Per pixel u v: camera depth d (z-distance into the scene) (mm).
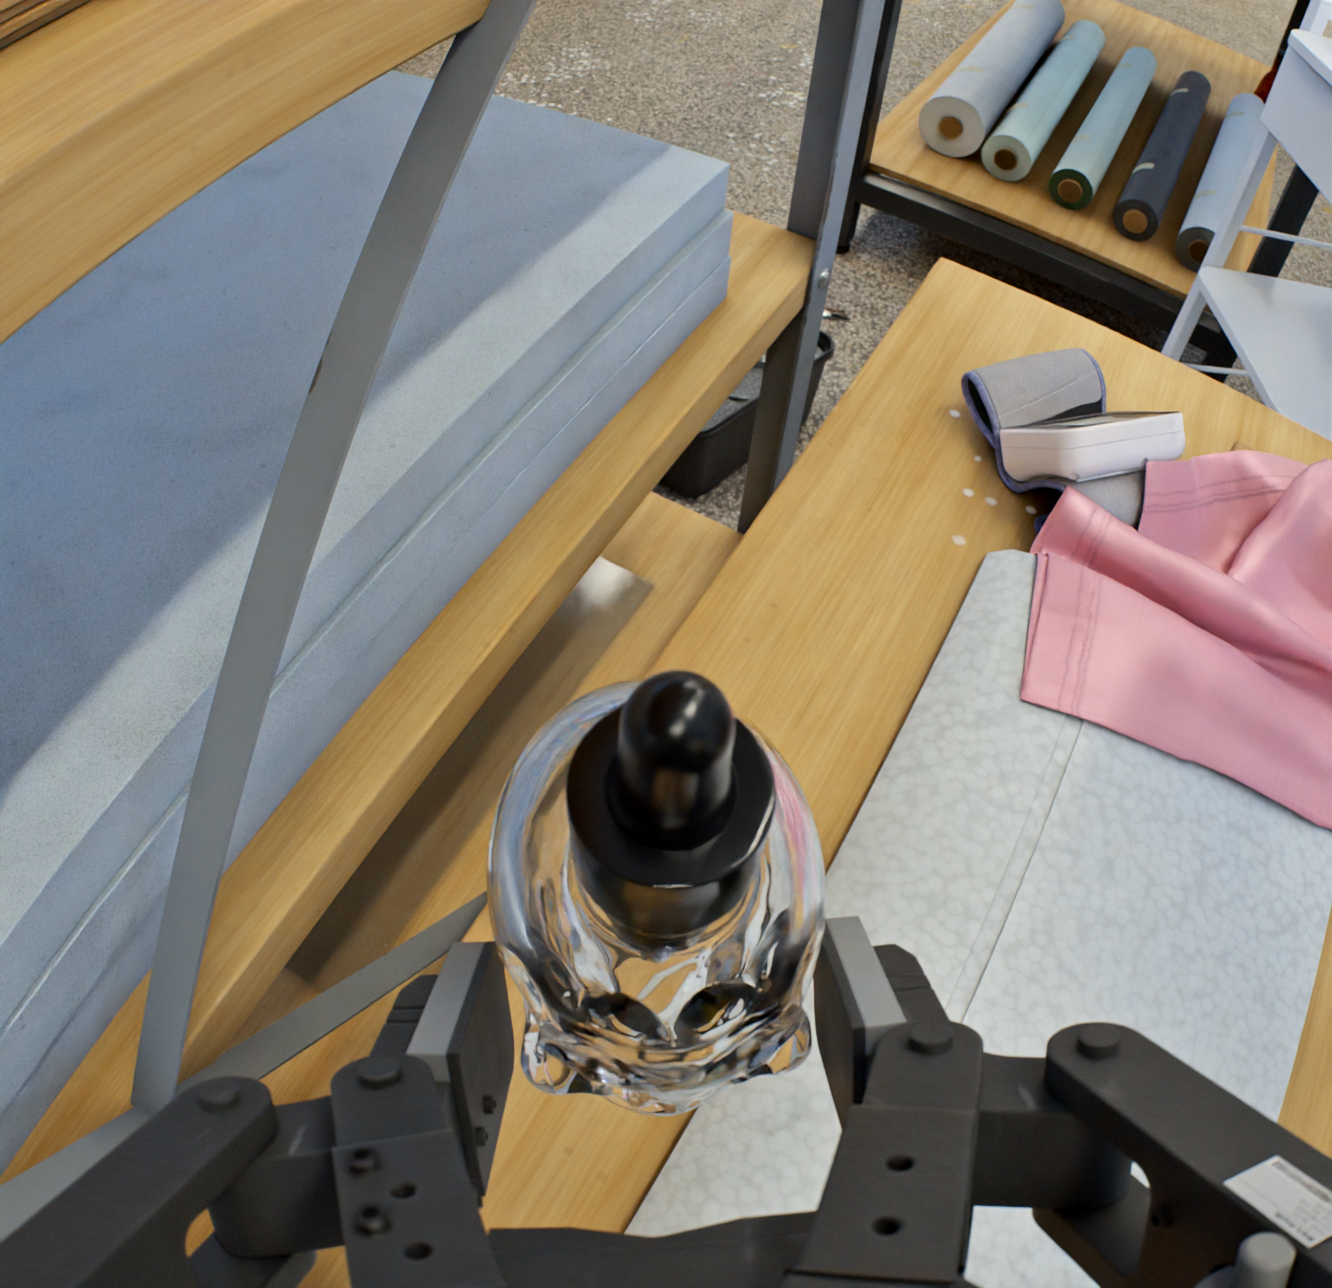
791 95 2209
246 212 489
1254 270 1452
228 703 294
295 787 414
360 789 416
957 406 539
